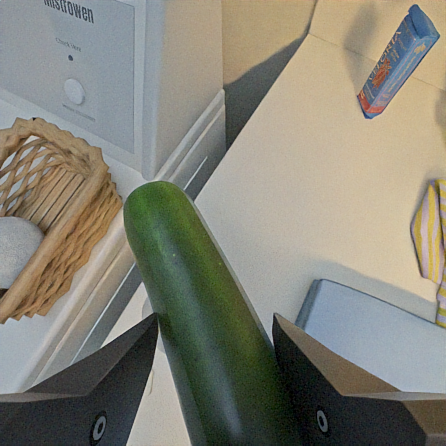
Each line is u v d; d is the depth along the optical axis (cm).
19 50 27.1
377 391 6.4
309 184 29.9
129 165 30.8
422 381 19.9
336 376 7.1
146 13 18.5
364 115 32.3
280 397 9.4
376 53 34.3
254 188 29.9
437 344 20.7
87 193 21.7
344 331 21.4
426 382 19.8
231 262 27.6
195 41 23.2
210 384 9.5
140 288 27.0
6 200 26.9
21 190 27.4
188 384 9.9
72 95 27.0
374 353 20.5
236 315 11.1
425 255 25.8
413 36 22.5
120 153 30.2
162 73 21.6
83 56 23.7
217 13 23.7
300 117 32.6
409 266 26.9
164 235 12.4
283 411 9.1
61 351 28.9
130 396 8.7
